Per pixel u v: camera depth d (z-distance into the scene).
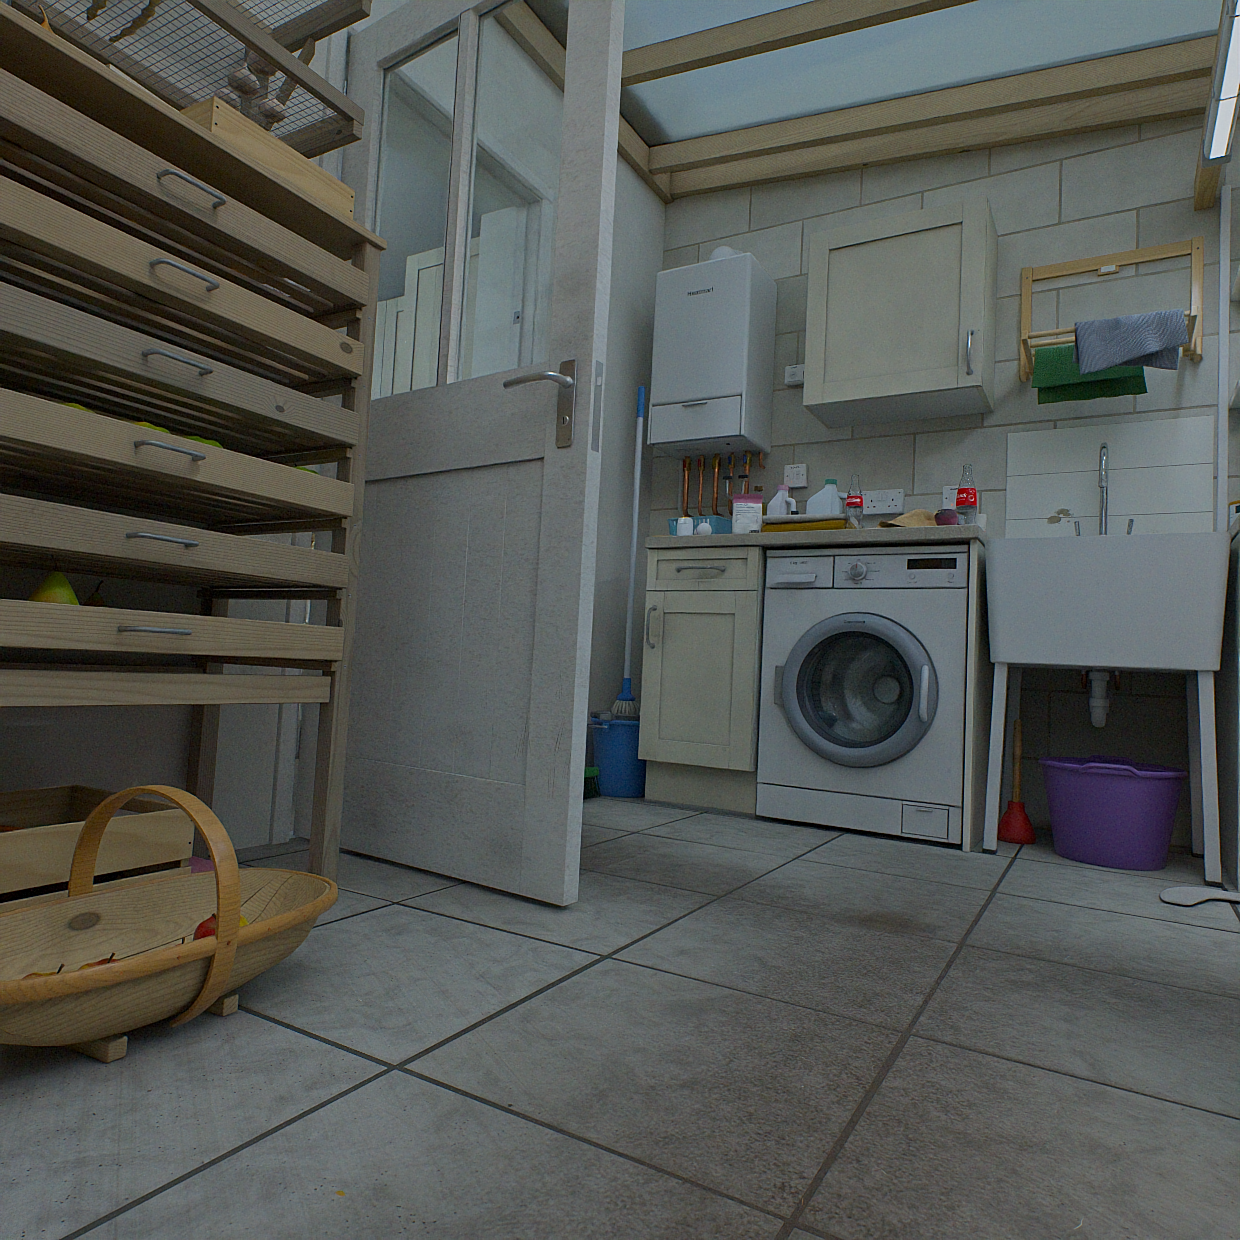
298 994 1.131
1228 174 2.646
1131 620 2.171
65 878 1.219
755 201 3.459
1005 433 2.911
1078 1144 0.859
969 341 2.665
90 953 1.073
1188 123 2.711
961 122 3.030
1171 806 2.201
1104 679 2.400
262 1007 1.084
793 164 3.345
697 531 2.830
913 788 2.417
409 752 1.840
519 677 1.674
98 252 1.192
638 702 3.527
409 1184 0.737
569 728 1.581
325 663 1.587
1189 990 1.326
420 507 1.882
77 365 1.244
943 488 2.968
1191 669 2.106
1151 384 2.705
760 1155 0.803
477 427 1.787
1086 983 1.322
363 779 1.909
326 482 1.539
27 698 1.149
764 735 2.653
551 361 1.680
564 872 1.562
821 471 3.230
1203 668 2.092
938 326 2.766
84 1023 0.865
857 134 3.034
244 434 1.574
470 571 1.776
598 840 2.226
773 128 3.185
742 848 2.212
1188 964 1.454
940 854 2.278
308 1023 1.044
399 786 1.839
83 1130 0.794
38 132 1.125
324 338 1.531
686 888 1.783
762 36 2.641
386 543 1.940
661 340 3.289
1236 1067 1.057
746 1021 1.109
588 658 1.615
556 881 1.571
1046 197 2.905
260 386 1.418
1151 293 2.725
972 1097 0.945
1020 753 2.536
